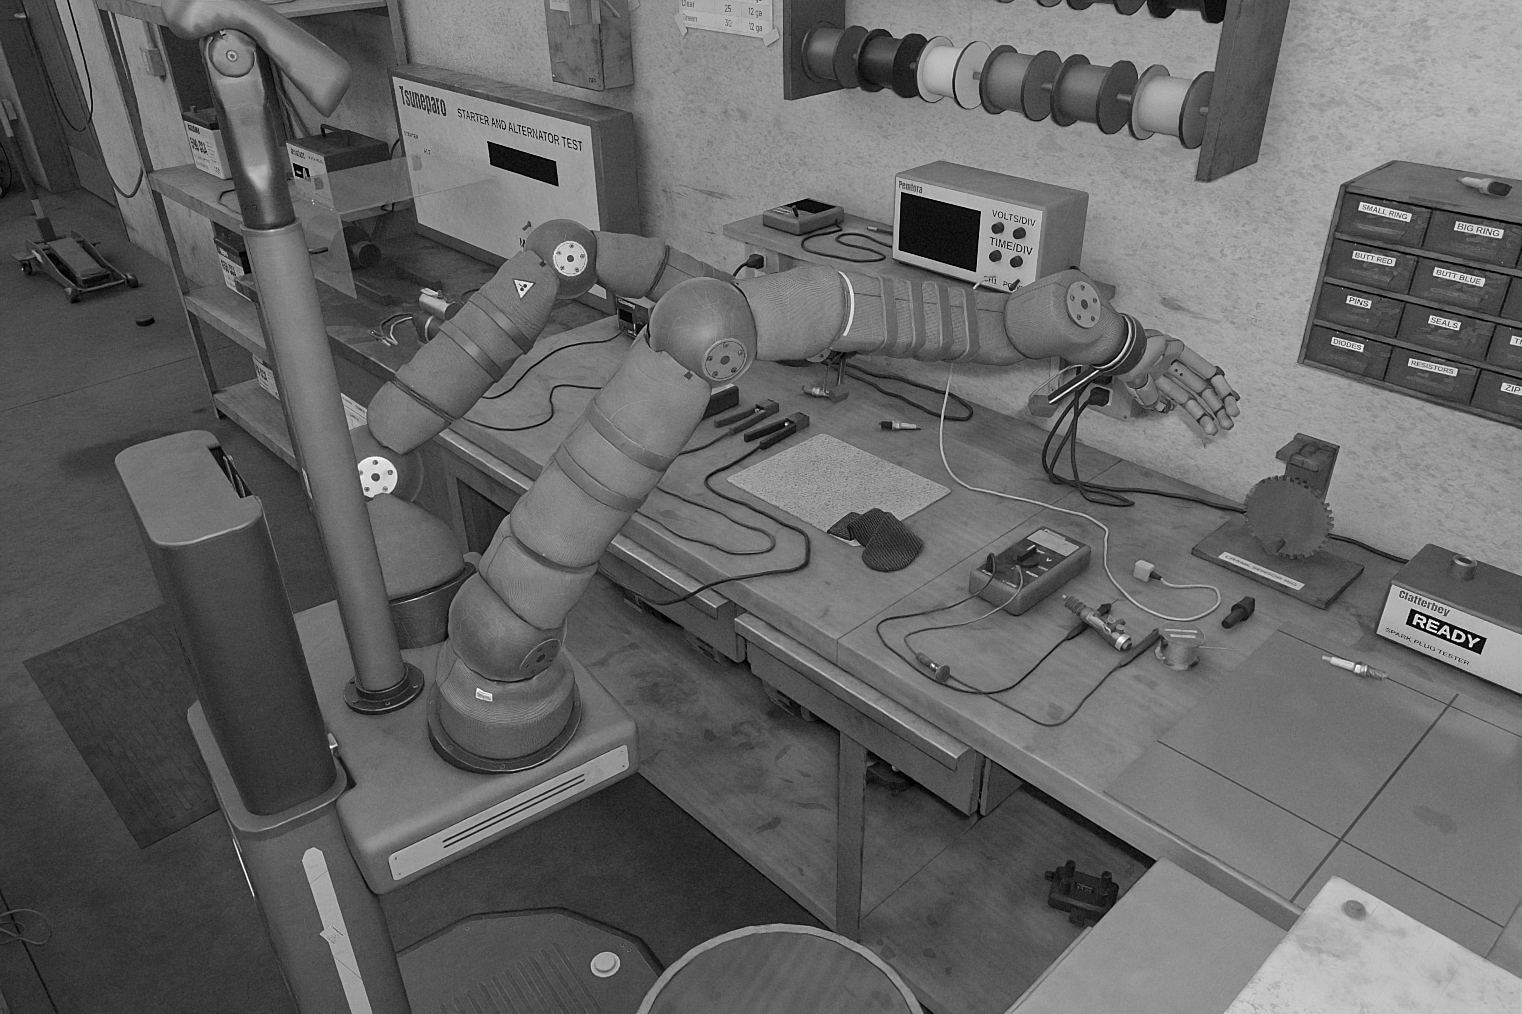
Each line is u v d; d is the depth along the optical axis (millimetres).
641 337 1016
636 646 2566
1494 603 1426
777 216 2135
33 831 2488
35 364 4699
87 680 2917
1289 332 1683
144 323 5041
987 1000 1781
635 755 1283
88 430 4165
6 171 7442
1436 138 1451
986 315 1149
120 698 2853
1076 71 1646
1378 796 1277
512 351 1411
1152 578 1654
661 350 992
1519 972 1084
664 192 2631
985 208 1789
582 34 2475
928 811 2122
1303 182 1589
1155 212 1767
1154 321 1838
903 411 2137
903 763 1560
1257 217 1654
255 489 3766
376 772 1203
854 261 1987
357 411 2819
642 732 2323
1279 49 1543
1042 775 1348
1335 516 1737
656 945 2202
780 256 2372
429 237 3280
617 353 2399
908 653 1517
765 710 2373
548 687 1155
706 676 2471
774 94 2263
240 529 1019
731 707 2383
